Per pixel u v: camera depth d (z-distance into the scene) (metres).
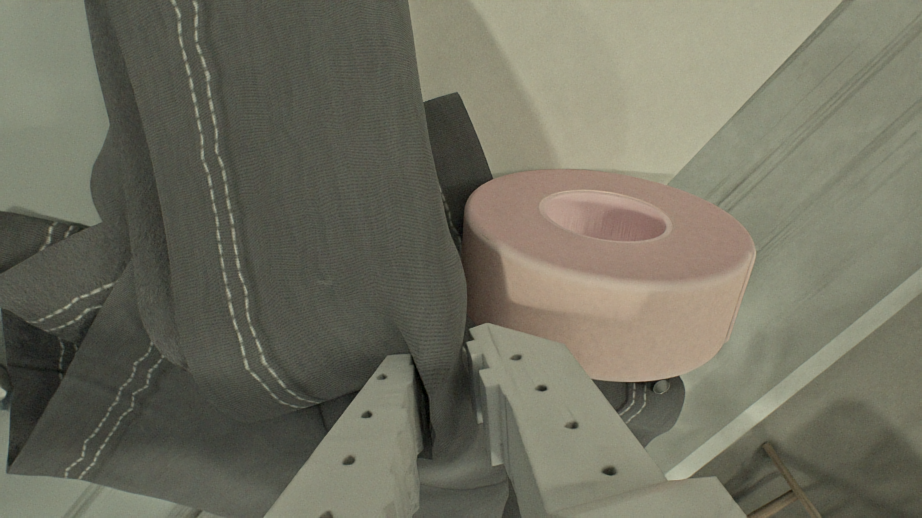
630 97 0.166
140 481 0.187
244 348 0.112
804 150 0.182
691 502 0.059
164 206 0.121
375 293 0.100
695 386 0.223
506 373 0.098
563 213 0.156
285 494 0.078
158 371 0.158
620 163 0.175
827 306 0.214
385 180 0.100
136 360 0.155
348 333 0.105
